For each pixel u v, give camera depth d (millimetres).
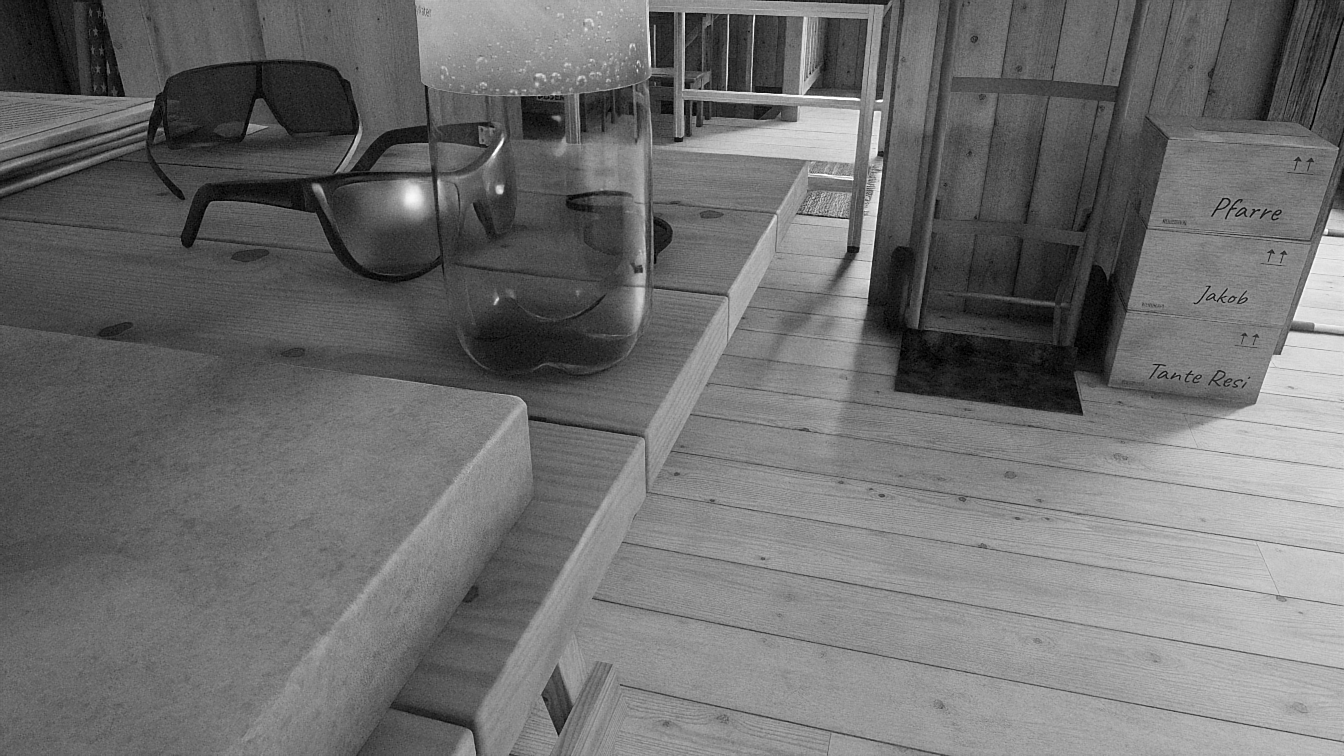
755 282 500
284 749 172
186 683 172
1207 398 1910
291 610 190
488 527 254
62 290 440
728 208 556
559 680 827
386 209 425
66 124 653
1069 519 1536
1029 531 1507
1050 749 1116
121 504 223
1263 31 1850
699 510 1561
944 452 1724
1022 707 1176
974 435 1778
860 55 4949
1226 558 1441
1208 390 1902
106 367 290
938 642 1282
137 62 2429
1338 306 2352
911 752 1115
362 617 194
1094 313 1989
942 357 2070
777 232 555
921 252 1996
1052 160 2085
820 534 1502
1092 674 1225
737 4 2463
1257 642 1274
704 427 1806
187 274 459
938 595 1369
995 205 2166
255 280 451
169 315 413
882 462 1693
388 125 2419
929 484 1629
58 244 501
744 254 482
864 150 2548
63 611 189
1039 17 1958
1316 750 1106
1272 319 1798
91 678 173
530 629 236
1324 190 1673
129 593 194
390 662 209
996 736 1135
